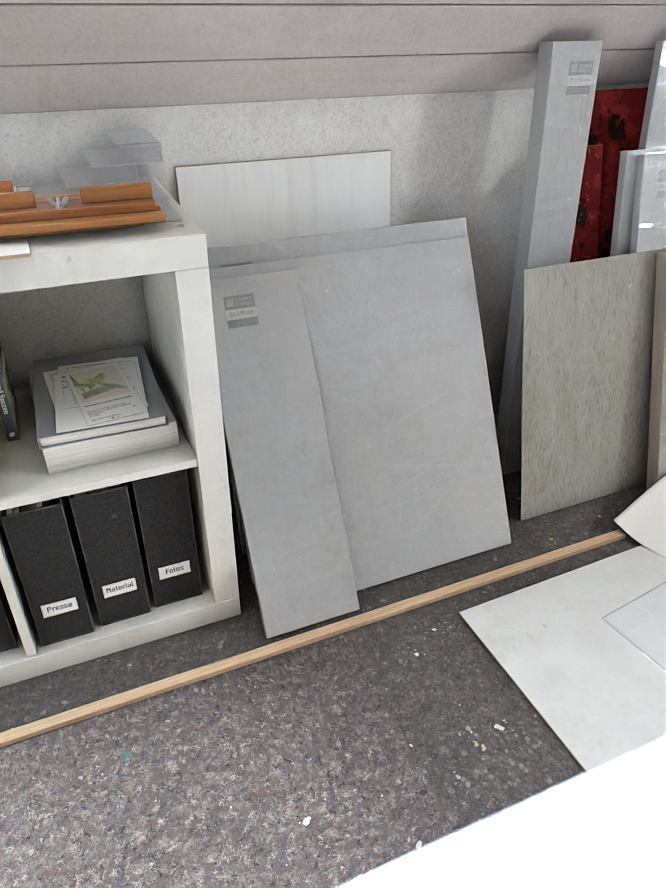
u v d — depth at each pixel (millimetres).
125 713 1227
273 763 1149
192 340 1074
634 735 1193
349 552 1456
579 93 1416
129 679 1288
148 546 1286
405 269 1456
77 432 1137
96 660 1324
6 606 1262
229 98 1286
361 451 1449
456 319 1507
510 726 1211
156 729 1201
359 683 1283
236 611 1413
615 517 1696
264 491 1345
